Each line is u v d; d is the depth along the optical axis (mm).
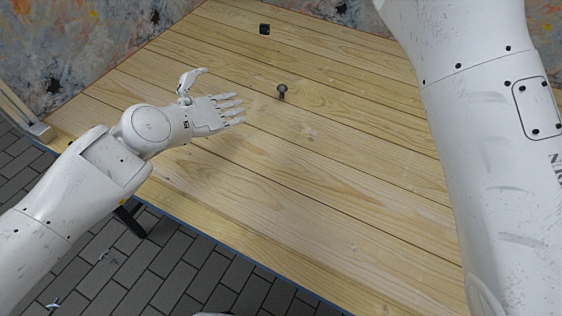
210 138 743
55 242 335
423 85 233
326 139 752
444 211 643
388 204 649
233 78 880
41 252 323
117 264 1235
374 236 605
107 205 381
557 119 192
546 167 185
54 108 777
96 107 795
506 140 191
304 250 584
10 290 301
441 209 645
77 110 787
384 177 690
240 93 843
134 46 926
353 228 614
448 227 621
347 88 868
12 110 656
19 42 651
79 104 800
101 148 392
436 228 619
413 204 650
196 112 552
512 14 194
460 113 206
